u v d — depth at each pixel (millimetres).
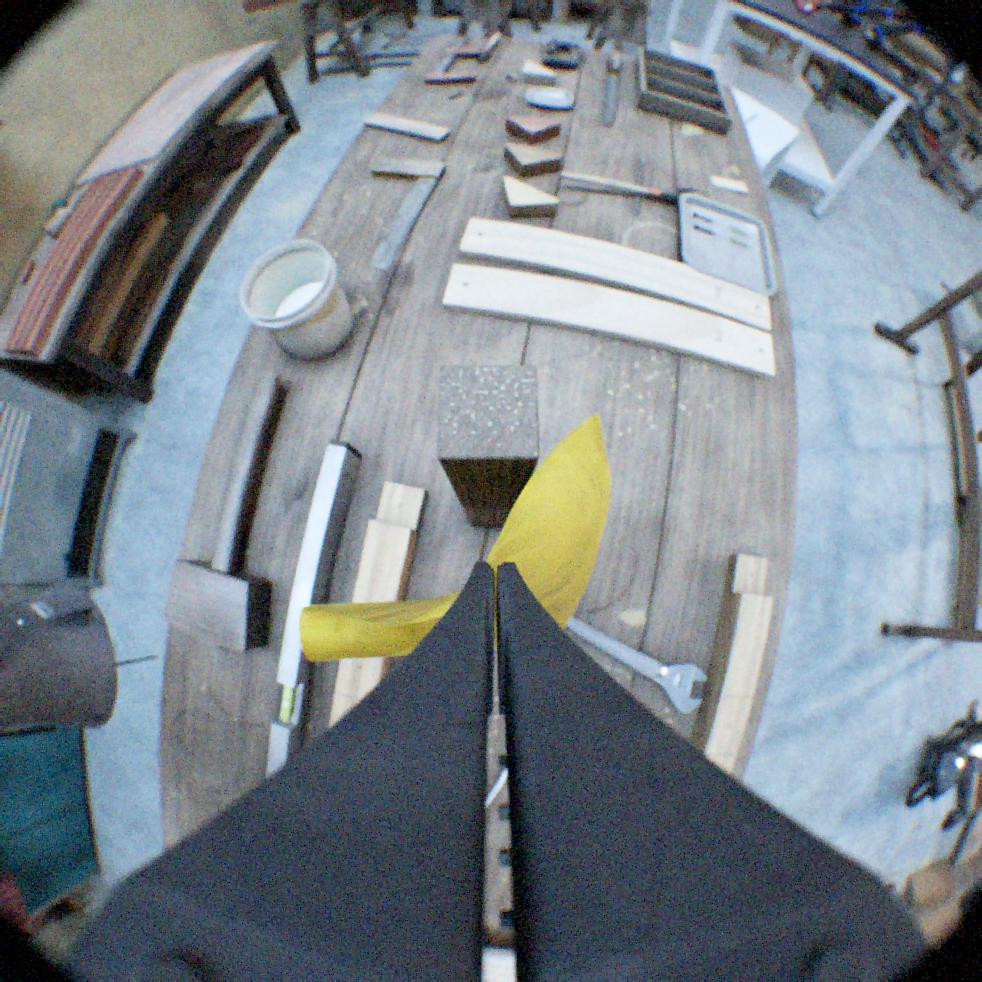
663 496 486
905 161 1673
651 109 616
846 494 1224
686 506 483
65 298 818
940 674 1067
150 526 1256
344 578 477
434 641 61
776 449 493
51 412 886
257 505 494
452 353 523
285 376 524
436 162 592
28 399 783
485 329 528
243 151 1389
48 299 773
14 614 329
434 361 521
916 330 1185
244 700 451
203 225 1324
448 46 693
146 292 1249
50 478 925
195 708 447
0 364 926
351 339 530
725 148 606
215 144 1451
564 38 1788
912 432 1260
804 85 1016
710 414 503
